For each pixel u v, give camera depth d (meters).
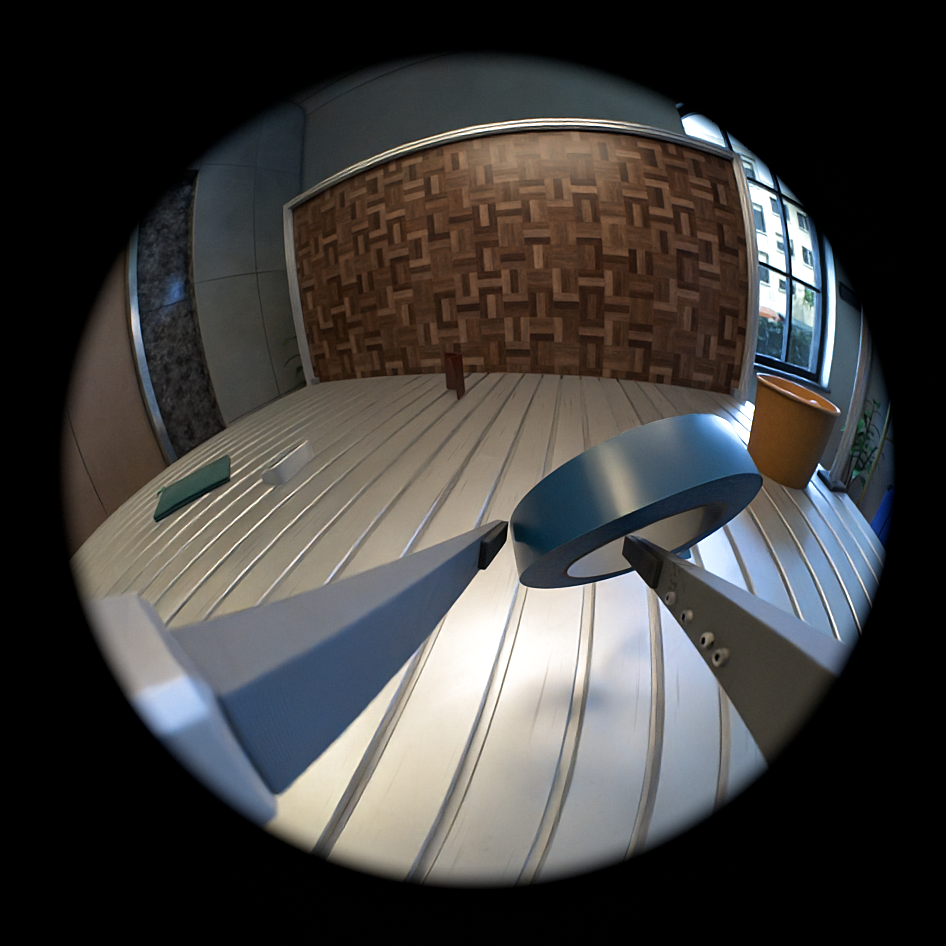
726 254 0.470
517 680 0.164
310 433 0.592
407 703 0.151
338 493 0.377
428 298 0.829
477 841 0.065
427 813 0.083
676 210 0.462
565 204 0.567
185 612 0.186
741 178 0.272
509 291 0.756
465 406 0.635
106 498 0.572
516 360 0.861
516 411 0.587
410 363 0.966
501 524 0.091
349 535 0.303
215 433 1.194
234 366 1.174
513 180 0.560
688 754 0.086
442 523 0.313
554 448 0.440
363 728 0.132
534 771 0.106
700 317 0.608
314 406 0.795
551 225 0.615
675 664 0.148
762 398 0.304
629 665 0.158
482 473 0.394
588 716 0.133
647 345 0.712
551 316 0.761
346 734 0.126
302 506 0.355
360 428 0.580
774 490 0.286
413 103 0.709
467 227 0.677
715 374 0.670
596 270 0.650
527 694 0.154
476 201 0.623
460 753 0.121
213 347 1.014
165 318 0.729
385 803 0.086
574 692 0.159
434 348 0.914
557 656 0.176
